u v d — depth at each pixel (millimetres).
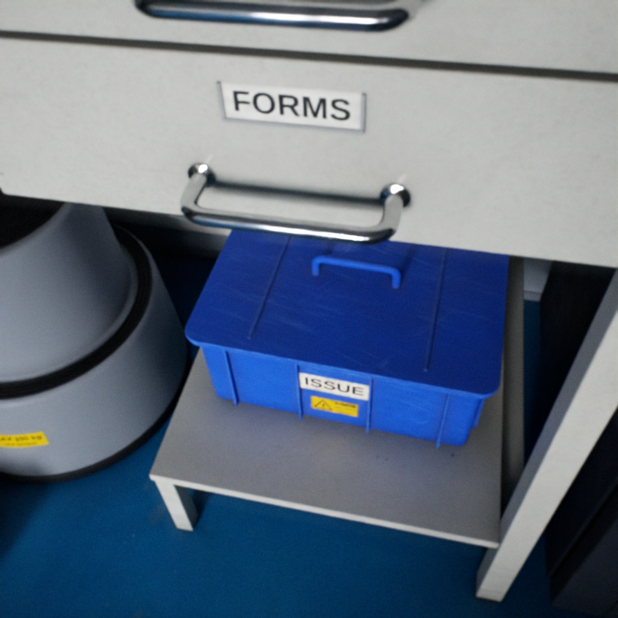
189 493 883
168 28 305
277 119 329
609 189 317
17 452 924
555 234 345
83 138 368
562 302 901
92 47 323
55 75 340
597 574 666
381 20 241
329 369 717
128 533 927
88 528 934
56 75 340
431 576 870
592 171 312
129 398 947
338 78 305
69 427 906
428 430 785
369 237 325
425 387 696
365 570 879
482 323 744
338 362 717
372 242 326
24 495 972
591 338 463
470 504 751
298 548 902
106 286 891
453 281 788
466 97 298
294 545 905
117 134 360
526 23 268
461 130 311
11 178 406
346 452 802
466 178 331
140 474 987
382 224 328
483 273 794
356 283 793
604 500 619
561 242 348
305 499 764
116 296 919
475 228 354
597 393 478
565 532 728
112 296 909
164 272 1266
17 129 374
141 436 1003
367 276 800
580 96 286
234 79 318
